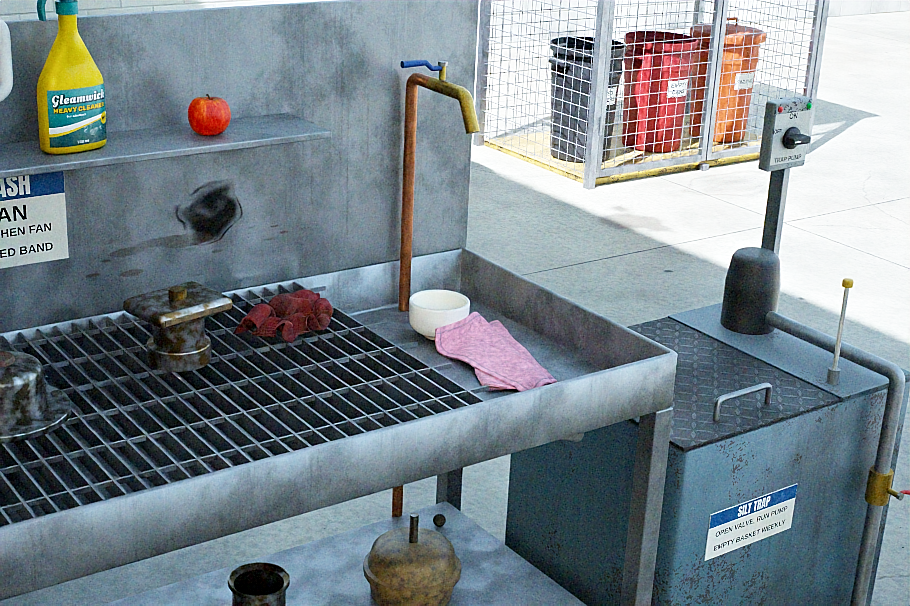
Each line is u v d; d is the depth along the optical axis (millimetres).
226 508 1842
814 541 2803
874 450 2824
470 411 2045
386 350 2249
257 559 2639
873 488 2796
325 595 2534
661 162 6511
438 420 2014
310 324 2277
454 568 2502
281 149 2420
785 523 2717
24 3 7642
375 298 2646
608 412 2223
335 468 1930
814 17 6836
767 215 3058
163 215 2328
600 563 2720
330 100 2446
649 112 6778
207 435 1970
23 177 2161
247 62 2327
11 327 2232
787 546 2752
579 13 9980
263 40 2331
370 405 2055
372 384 2125
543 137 6518
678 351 2885
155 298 2122
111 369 2167
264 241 2460
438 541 2518
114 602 2479
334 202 2520
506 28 9642
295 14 2351
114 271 2308
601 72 6105
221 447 1935
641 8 10312
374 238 2599
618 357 2392
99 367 2126
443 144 2622
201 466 1850
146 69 2226
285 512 1903
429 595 2453
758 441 2583
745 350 2902
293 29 2358
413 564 2449
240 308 2443
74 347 2204
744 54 6940
